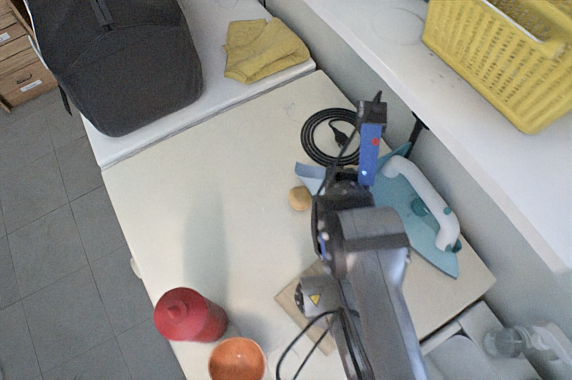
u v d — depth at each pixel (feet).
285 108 2.909
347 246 0.992
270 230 2.443
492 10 0.827
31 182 6.294
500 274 2.406
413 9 1.234
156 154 2.737
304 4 3.055
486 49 0.922
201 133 2.815
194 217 2.495
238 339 2.006
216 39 3.307
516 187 0.904
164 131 2.842
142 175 2.656
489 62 0.939
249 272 2.315
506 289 2.415
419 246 2.269
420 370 0.782
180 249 2.391
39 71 6.845
